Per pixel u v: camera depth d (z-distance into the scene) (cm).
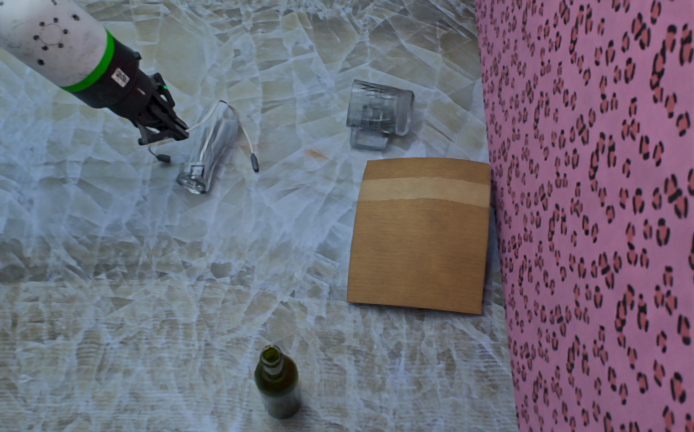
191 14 145.8
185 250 124.0
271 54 141.7
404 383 114.4
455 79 139.2
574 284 85.8
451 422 111.9
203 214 126.9
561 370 90.7
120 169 130.8
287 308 119.6
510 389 114.1
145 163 131.3
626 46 71.8
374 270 118.2
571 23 88.0
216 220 126.4
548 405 96.2
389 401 113.2
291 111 136.1
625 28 72.2
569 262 87.5
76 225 126.1
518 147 111.3
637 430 69.1
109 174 130.3
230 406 112.9
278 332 117.9
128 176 130.1
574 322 85.8
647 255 66.6
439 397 113.5
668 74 63.0
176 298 120.4
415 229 118.4
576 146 85.4
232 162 131.4
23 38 93.4
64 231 125.6
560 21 92.2
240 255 123.6
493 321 118.7
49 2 93.8
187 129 122.7
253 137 133.7
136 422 112.0
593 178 79.9
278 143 133.1
